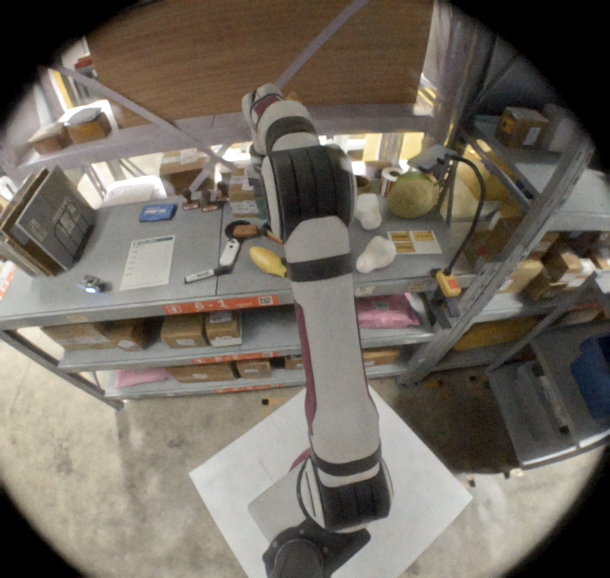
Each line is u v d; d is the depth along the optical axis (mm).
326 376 241
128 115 947
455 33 709
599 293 785
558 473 1242
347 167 207
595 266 1015
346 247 228
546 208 622
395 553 485
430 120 938
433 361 1340
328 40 824
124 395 1374
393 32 806
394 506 531
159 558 1143
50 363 1050
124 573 1094
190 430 1466
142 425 1483
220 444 1425
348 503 272
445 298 762
